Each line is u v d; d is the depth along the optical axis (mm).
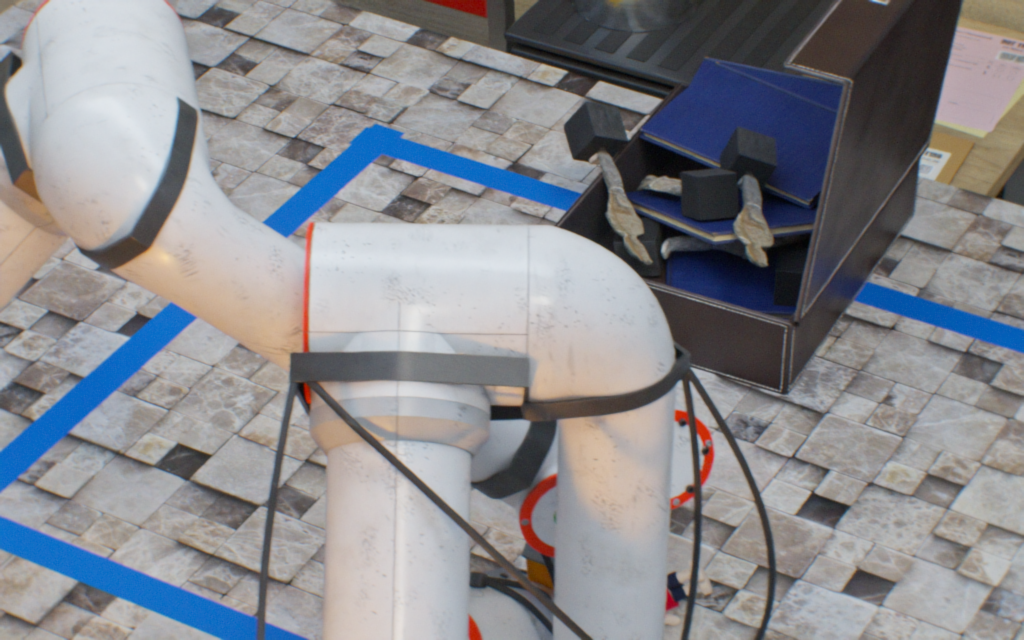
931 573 2448
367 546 1848
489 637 2087
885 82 2553
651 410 1927
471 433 1880
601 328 1883
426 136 2978
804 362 2661
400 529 1847
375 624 1833
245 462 2554
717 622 2396
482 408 1889
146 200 1927
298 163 2935
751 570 2448
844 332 2718
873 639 2381
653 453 1948
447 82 3062
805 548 2471
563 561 2005
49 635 2373
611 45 3419
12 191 2035
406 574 1841
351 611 1842
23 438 2576
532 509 2106
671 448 1968
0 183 2037
